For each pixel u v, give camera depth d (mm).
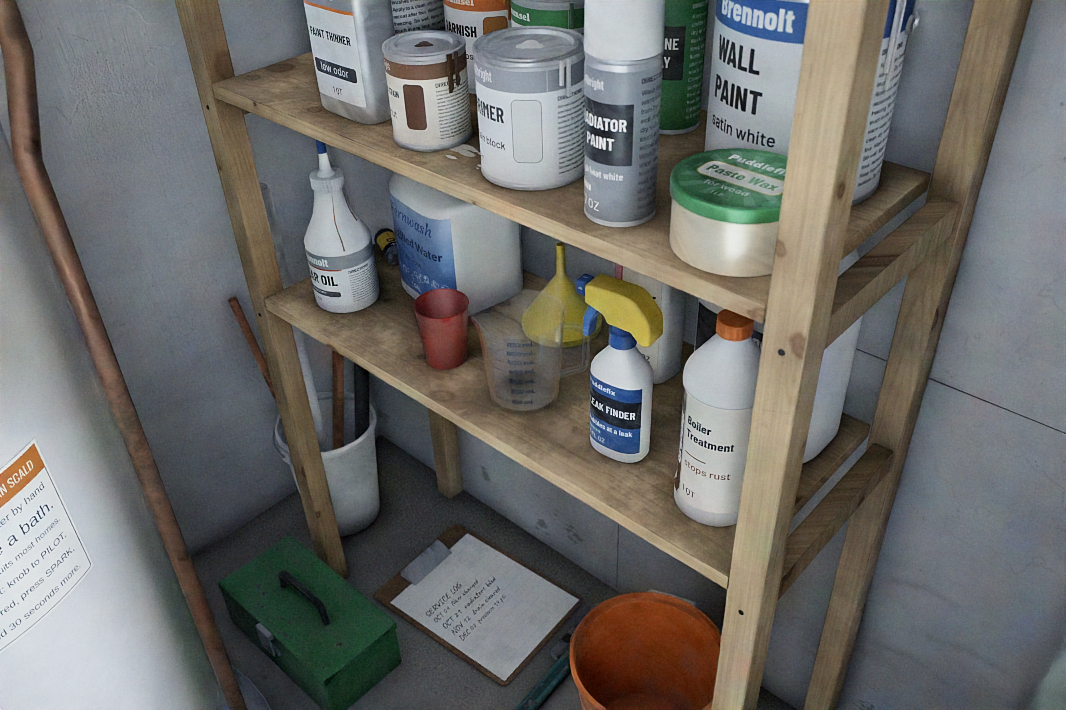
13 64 727
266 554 1671
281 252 1472
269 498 1901
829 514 1007
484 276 1279
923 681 1281
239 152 1234
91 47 1302
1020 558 1080
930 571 1181
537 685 1539
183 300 1570
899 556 1205
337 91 1045
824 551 1295
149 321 1537
